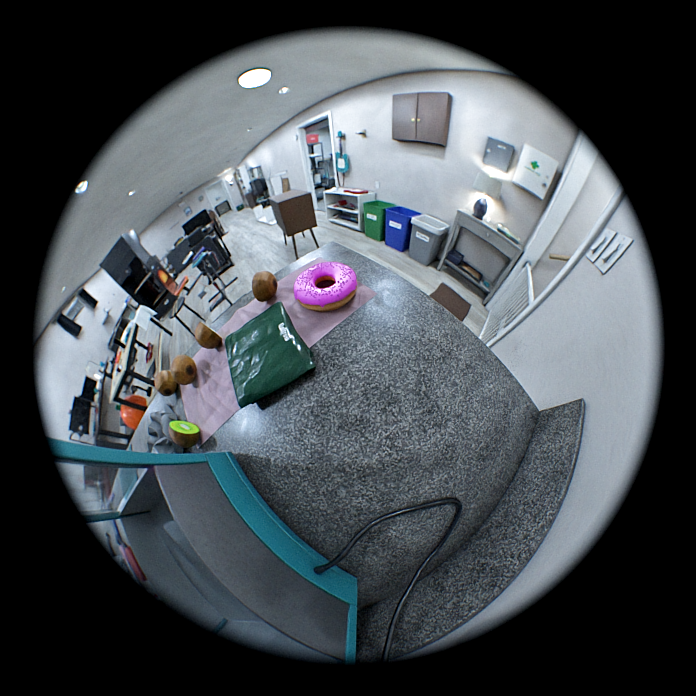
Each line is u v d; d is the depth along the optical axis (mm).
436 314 239
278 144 1458
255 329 219
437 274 1581
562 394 102
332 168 2885
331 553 89
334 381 201
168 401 187
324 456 160
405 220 1366
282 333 210
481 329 1235
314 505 129
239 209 4763
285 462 156
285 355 196
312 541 100
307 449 164
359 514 122
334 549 93
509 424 146
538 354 232
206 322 1496
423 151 724
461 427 160
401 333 226
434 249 1436
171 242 3307
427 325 230
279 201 1067
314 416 183
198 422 173
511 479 102
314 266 248
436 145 582
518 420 144
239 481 118
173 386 183
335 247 339
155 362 1035
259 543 59
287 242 2102
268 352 198
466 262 1435
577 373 79
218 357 226
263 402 192
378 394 191
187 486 55
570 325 125
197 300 1747
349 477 147
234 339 214
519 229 649
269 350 199
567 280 146
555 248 356
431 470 141
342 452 162
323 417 182
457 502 107
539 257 529
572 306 123
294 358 195
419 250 1547
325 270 251
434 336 221
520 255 768
